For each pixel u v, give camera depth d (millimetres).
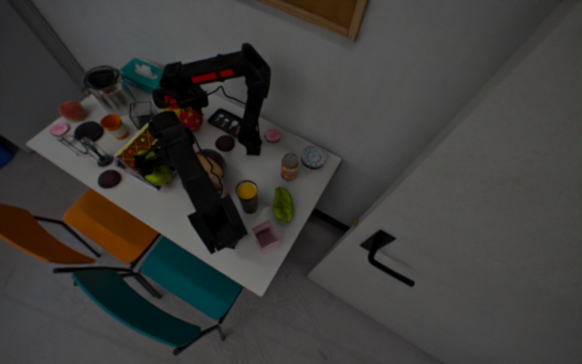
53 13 1346
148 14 980
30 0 1359
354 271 931
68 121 1016
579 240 316
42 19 1436
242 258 846
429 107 710
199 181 499
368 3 581
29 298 1345
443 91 655
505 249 405
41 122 1658
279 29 752
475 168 320
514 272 438
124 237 1125
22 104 1517
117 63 1435
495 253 426
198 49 1000
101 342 1293
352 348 1398
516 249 391
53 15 1364
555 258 362
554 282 402
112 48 1328
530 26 471
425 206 431
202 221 455
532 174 284
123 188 912
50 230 1514
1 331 1265
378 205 509
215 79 689
